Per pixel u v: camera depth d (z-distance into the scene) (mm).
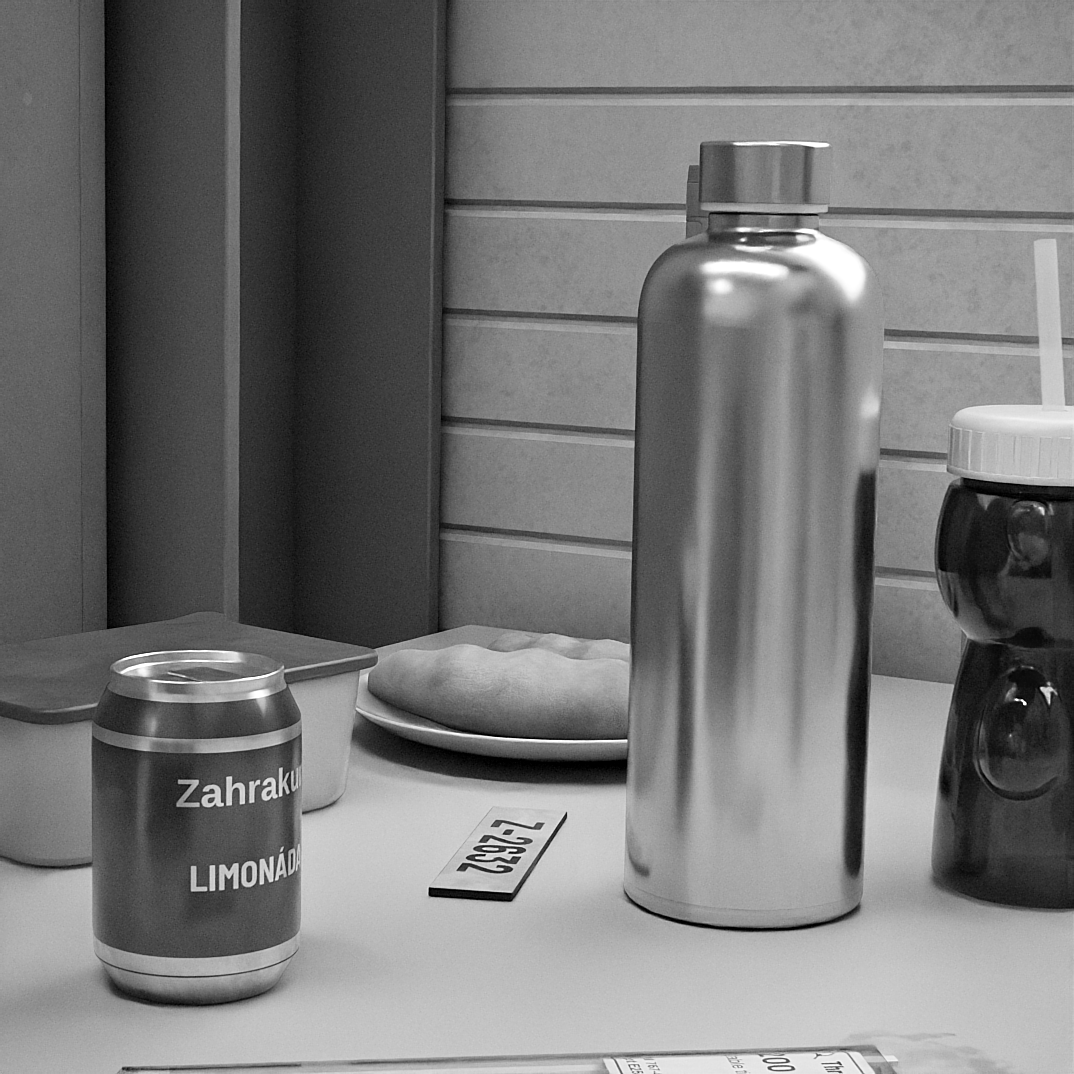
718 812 843
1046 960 823
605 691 1090
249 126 1430
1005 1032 752
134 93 1288
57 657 980
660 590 848
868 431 844
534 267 1420
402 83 1426
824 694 842
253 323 1448
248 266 1440
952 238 1290
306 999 770
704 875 848
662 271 843
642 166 1378
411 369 1444
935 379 1303
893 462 1322
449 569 1472
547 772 1075
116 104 1294
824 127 1320
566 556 1429
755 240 833
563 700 1089
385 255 1445
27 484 1246
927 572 1317
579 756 1053
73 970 794
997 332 1283
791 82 1327
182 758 744
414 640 1381
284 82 1454
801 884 848
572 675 1096
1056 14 1250
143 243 1295
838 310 826
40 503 1255
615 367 1400
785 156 832
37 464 1251
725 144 837
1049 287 1266
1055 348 1271
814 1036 745
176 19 1269
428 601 1456
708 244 837
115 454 1320
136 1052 720
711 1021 756
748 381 823
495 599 1457
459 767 1081
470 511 1460
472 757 1100
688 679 843
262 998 770
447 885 885
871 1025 756
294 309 1481
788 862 845
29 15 1219
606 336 1401
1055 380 1270
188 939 752
